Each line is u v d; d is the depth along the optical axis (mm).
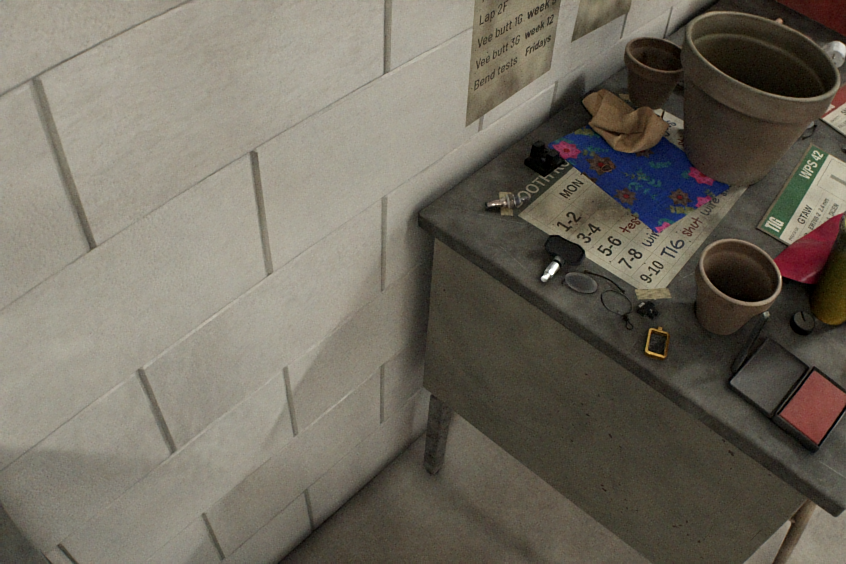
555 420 1248
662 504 1170
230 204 857
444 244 1186
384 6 864
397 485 1695
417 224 1211
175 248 827
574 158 1245
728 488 1037
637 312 1050
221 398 1062
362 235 1107
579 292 1065
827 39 1581
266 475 1299
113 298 794
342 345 1245
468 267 1177
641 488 1186
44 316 729
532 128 1326
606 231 1146
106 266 761
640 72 1273
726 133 1132
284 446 1293
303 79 832
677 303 1065
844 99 1425
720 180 1223
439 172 1170
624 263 1107
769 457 919
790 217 1189
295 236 986
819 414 938
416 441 1768
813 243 1111
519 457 1399
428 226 1156
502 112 1213
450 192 1183
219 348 994
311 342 1165
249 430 1170
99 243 736
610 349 1024
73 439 862
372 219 1104
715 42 1215
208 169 799
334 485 1554
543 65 1220
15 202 631
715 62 1238
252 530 1380
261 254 953
